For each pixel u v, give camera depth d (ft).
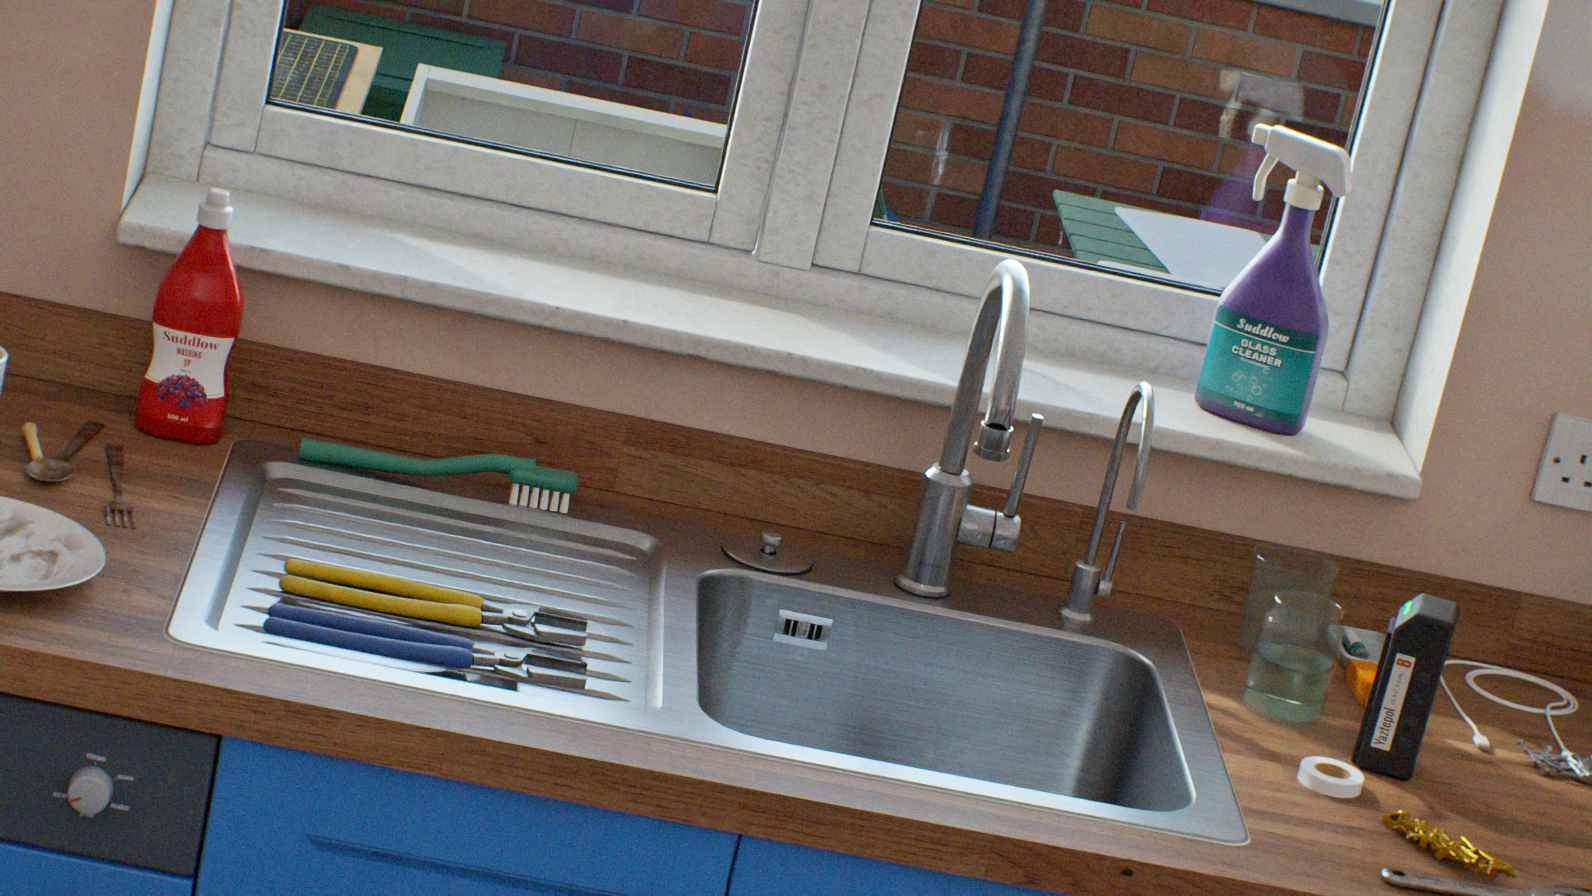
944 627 10.870
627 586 10.564
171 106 11.383
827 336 11.308
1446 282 11.445
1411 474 11.261
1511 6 11.280
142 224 10.903
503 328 11.119
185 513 10.297
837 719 10.939
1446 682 11.211
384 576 10.070
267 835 9.410
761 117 11.504
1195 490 11.329
